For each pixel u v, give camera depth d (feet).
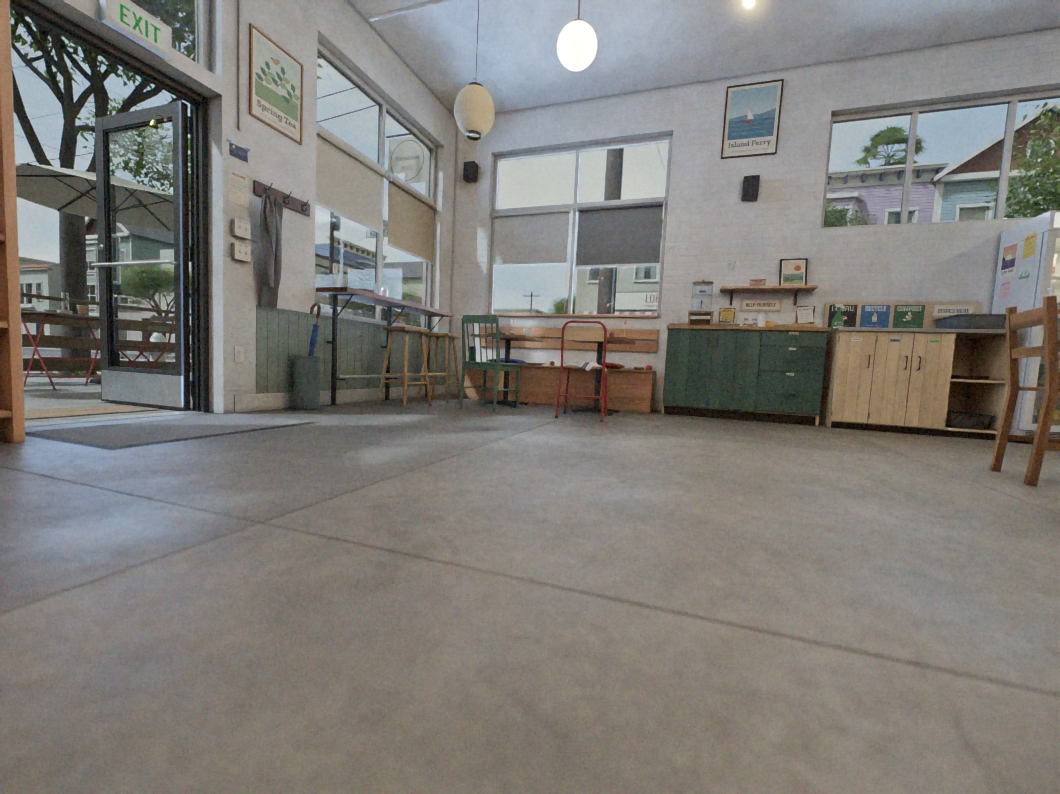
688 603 2.834
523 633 2.433
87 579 2.775
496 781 1.563
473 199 19.026
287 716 1.800
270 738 1.693
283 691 1.932
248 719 1.776
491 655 2.237
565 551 3.543
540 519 4.255
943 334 12.542
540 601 2.772
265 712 1.815
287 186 11.556
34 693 1.855
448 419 11.295
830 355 13.993
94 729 1.696
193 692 1.902
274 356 11.531
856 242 14.607
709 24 13.230
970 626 2.723
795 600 2.938
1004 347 12.360
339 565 3.122
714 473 6.593
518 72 15.816
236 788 1.493
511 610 2.655
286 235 11.629
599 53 14.668
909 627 2.679
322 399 13.129
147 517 3.832
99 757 1.581
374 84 14.417
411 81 16.008
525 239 18.625
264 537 3.534
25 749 1.599
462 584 2.938
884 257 14.380
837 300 14.869
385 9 13.252
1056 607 3.014
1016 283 12.562
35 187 16.319
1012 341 7.645
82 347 17.356
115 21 7.887
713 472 6.657
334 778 1.545
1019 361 12.224
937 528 4.555
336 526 3.834
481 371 17.796
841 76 14.497
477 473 5.912
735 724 1.870
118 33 8.073
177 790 1.477
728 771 1.646
